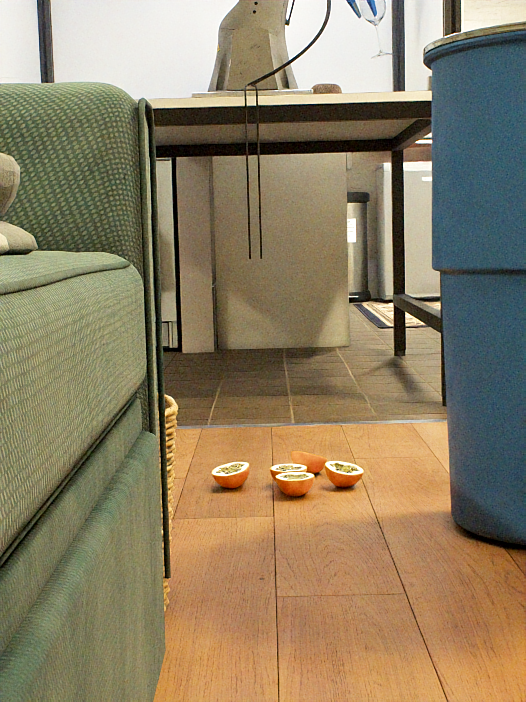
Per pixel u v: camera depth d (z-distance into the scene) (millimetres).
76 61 4011
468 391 1631
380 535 1698
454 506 1706
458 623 1315
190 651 1249
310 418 2769
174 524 1794
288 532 1728
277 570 1537
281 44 2903
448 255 1624
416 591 1433
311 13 3985
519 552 1592
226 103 2809
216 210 4393
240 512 1859
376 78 4006
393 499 1921
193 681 1166
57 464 596
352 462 2233
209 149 3988
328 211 4392
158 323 1183
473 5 7231
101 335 759
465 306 1619
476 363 1610
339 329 4439
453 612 1352
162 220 4354
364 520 1787
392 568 1532
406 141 3580
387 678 1161
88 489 747
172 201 4348
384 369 3690
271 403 3027
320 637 1282
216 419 2797
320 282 4420
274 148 3986
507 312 1562
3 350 478
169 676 1181
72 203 1055
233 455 2335
